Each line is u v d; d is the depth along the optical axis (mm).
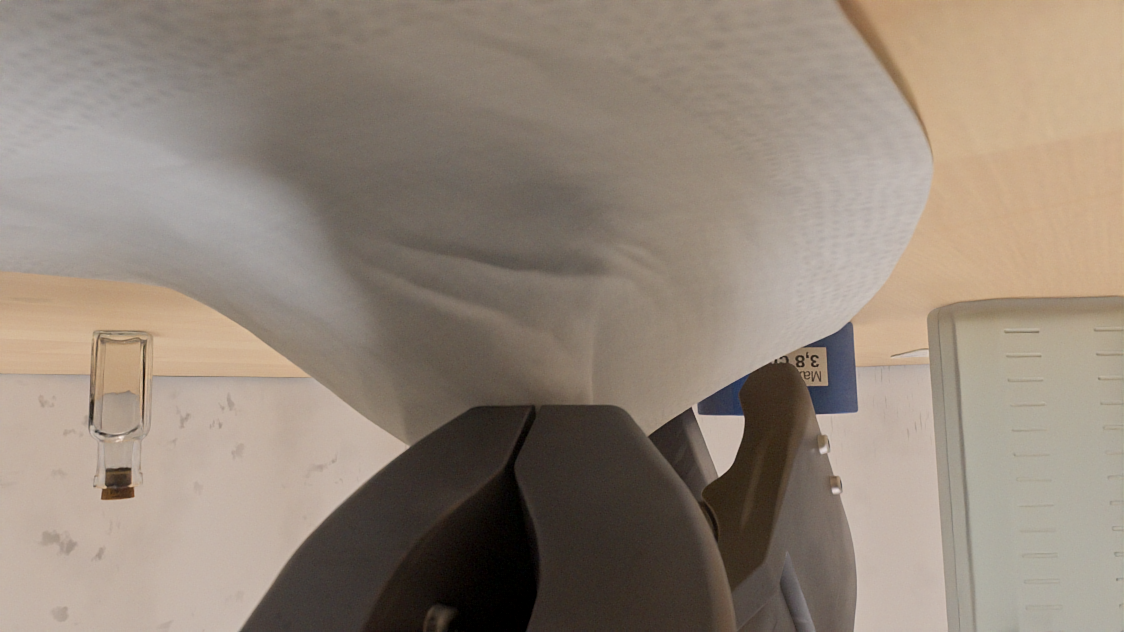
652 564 103
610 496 118
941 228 148
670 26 59
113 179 101
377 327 139
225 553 818
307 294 135
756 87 73
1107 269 203
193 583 795
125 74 69
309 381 923
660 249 140
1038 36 68
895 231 134
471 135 87
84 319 270
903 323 352
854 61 64
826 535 248
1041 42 69
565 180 106
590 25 59
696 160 98
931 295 251
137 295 215
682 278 149
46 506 679
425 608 117
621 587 100
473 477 127
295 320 146
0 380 656
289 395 896
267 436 865
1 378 657
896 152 94
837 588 252
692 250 140
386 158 95
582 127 85
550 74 71
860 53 62
